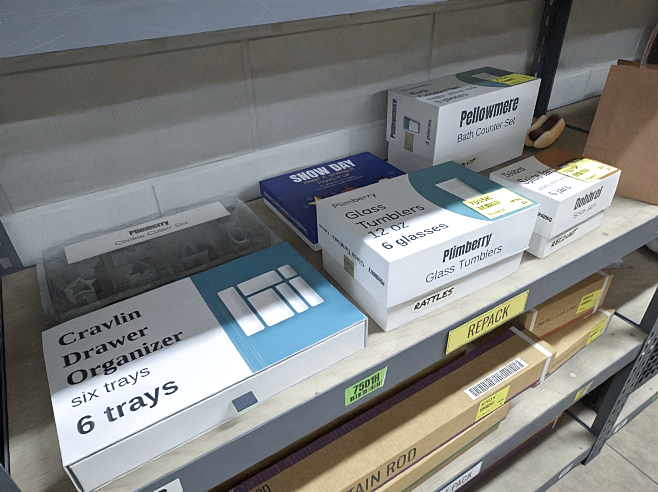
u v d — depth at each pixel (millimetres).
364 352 547
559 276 678
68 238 750
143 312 545
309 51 820
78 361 484
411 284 545
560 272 673
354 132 958
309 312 534
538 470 1282
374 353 545
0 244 682
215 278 595
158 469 434
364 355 543
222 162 835
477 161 921
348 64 874
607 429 1328
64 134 678
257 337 504
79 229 753
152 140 748
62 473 434
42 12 224
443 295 596
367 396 549
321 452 724
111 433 411
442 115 799
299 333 507
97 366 477
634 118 779
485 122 874
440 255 547
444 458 823
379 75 923
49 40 230
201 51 724
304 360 497
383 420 768
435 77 1002
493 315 619
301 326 516
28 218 705
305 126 887
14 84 619
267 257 628
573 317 1061
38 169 681
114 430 414
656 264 1349
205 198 846
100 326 527
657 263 1353
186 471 439
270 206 838
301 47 808
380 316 571
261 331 512
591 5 1162
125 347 499
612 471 1375
